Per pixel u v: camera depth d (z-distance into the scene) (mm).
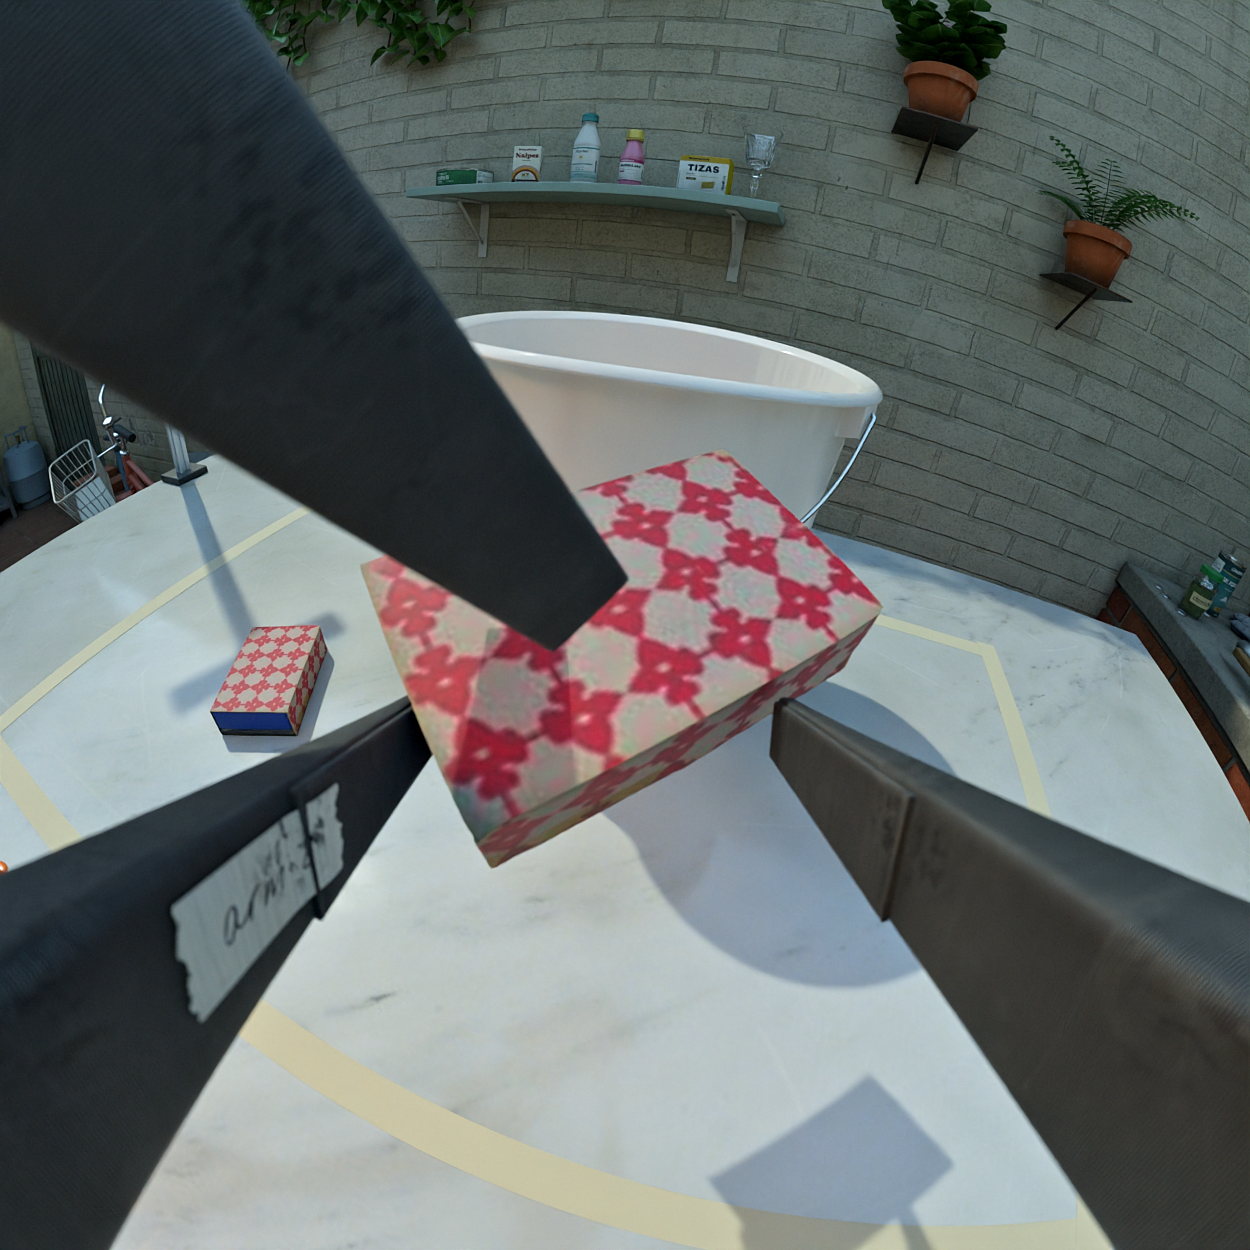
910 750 419
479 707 94
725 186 826
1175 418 828
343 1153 159
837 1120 198
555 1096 203
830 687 474
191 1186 119
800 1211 160
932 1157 176
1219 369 722
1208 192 532
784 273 989
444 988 238
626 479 135
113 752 299
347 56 854
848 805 74
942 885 50
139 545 520
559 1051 221
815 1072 220
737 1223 157
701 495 135
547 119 906
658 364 437
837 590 122
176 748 318
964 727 449
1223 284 622
